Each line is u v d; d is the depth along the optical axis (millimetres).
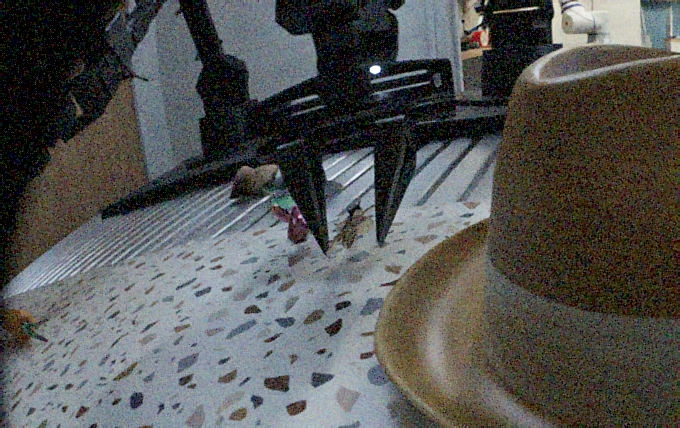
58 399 198
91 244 516
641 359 159
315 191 296
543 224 156
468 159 519
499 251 178
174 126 1235
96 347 246
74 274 407
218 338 242
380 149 291
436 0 1108
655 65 135
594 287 155
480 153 538
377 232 303
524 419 183
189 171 664
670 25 4443
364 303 262
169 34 1045
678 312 153
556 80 140
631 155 141
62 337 266
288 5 207
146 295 306
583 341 163
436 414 151
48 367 229
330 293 275
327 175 537
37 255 750
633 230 145
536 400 184
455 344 223
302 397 198
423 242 326
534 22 678
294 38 1137
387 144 291
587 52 190
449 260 271
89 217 944
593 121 139
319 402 195
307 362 219
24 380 217
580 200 146
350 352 224
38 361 238
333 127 316
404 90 301
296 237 361
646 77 135
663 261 147
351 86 297
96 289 340
